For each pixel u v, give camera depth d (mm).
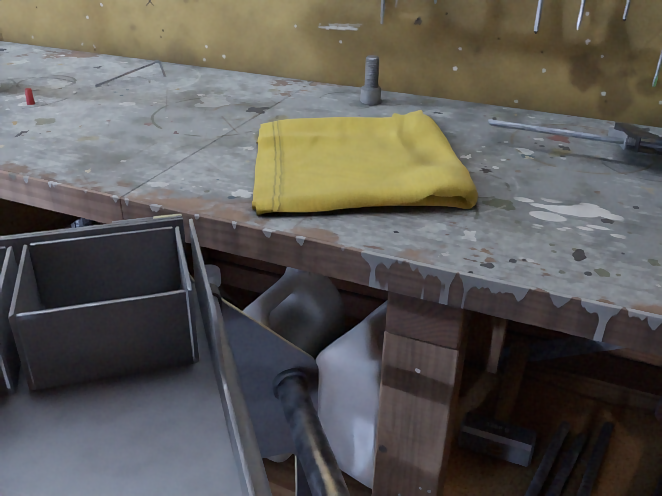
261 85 1016
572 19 858
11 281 428
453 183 630
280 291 882
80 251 459
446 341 578
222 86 1008
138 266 478
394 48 970
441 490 705
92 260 465
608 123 883
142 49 1148
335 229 599
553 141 817
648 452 959
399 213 631
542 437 982
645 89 862
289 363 589
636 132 751
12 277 433
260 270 1431
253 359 574
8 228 1070
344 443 875
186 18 1085
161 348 413
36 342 385
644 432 994
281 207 617
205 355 435
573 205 652
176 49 1120
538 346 1232
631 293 513
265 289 1442
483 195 671
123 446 364
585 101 898
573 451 938
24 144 776
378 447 675
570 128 862
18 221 1086
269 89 997
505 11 886
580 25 857
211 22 1070
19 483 340
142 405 393
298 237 586
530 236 594
